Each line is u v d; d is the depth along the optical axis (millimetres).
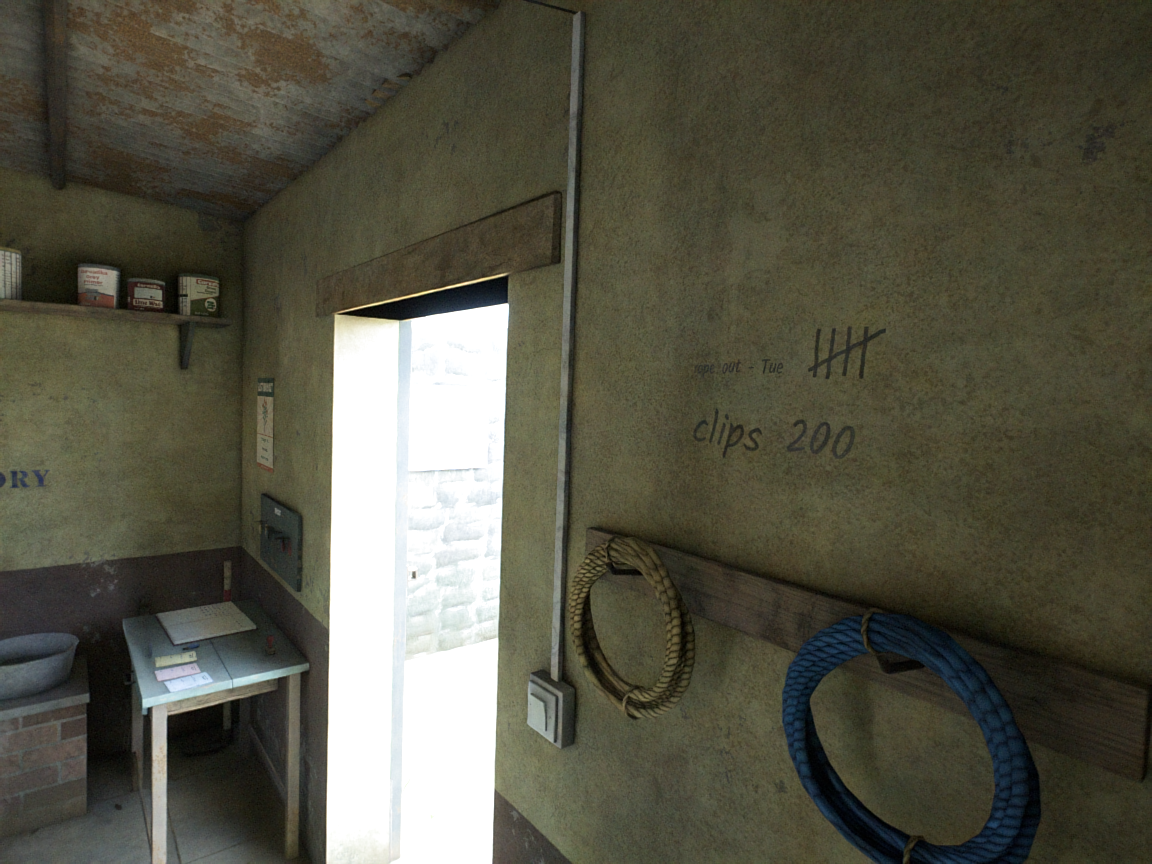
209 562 3313
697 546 949
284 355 2713
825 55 786
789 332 827
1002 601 641
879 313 735
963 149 666
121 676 3111
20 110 2148
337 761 2312
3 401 2784
